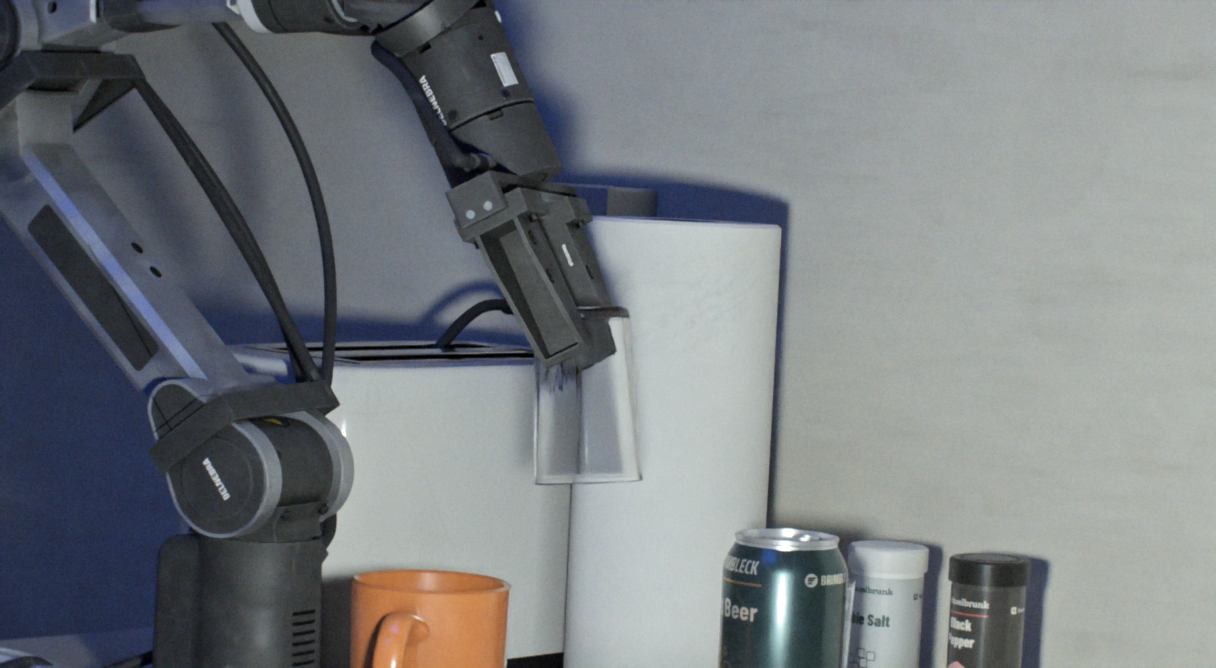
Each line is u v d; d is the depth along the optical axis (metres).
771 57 1.991
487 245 1.572
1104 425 1.816
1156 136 1.790
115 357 1.697
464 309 2.186
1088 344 1.824
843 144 1.951
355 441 1.774
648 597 1.809
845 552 1.950
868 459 1.938
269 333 2.330
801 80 1.974
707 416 1.805
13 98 1.699
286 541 1.666
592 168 2.100
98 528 2.476
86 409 2.487
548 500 1.875
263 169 2.335
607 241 1.818
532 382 1.864
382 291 2.244
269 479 1.635
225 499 1.643
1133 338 1.802
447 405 1.812
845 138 1.950
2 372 2.566
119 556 2.458
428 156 2.211
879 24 1.931
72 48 1.741
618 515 1.814
